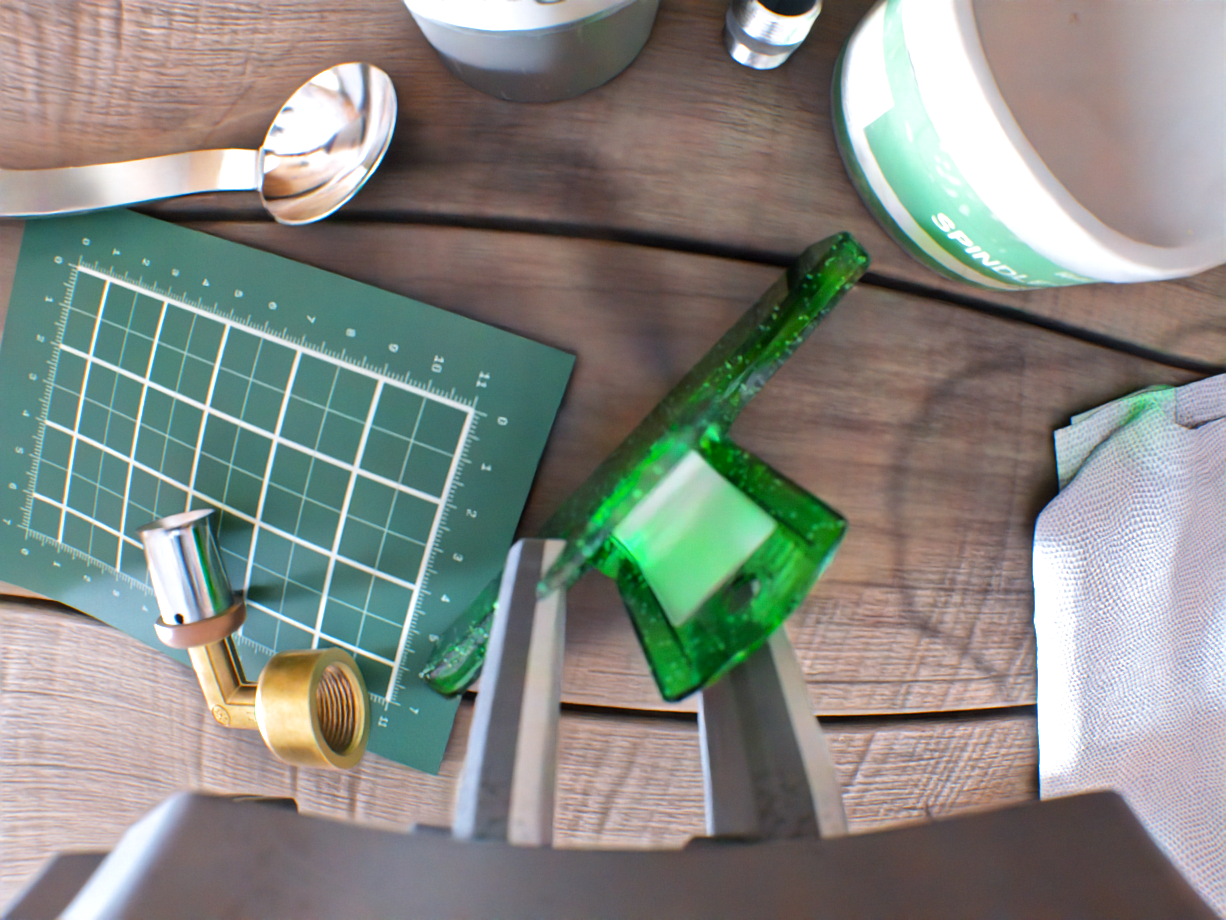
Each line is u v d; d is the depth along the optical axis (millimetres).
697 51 154
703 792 186
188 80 145
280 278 154
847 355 169
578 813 185
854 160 152
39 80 143
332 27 146
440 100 153
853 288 166
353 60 149
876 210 157
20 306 149
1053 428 176
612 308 164
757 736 71
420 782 180
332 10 145
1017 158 95
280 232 155
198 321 154
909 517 176
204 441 159
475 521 167
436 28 113
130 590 164
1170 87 95
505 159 156
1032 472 177
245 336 156
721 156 159
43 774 174
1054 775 187
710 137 158
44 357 151
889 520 176
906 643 182
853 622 180
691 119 157
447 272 160
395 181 155
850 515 175
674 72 155
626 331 165
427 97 152
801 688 77
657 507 120
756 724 72
